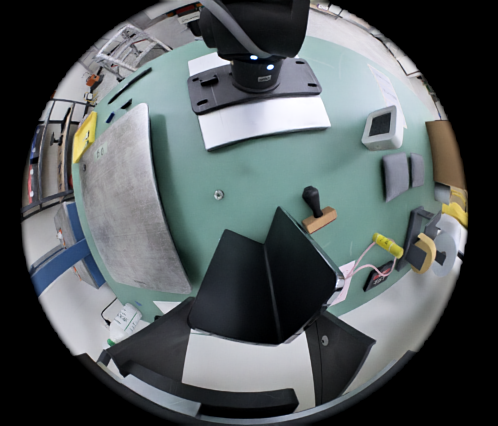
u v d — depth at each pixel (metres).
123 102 0.150
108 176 0.162
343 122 0.157
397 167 0.140
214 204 0.199
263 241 0.212
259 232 0.208
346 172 0.178
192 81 0.131
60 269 0.168
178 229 0.212
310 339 0.053
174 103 0.160
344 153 0.171
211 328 0.062
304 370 0.171
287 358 0.231
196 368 0.211
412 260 0.164
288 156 0.178
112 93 0.137
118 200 0.172
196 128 0.172
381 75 0.093
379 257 0.218
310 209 0.196
